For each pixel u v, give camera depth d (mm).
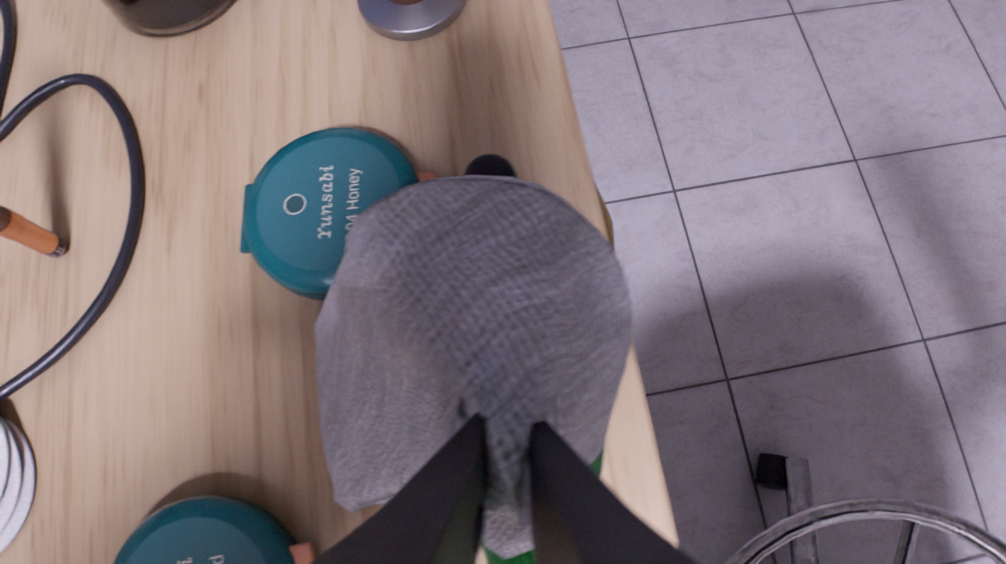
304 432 229
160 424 232
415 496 91
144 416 234
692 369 1008
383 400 165
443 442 132
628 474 218
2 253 260
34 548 220
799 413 977
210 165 267
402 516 86
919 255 1046
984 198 1073
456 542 91
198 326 244
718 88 1170
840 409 975
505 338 114
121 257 249
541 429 114
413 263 124
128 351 242
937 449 946
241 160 267
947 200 1075
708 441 972
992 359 984
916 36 1188
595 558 77
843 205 1083
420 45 280
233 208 260
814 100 1152
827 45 1190
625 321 134
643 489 216
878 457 948
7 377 242
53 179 270
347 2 291
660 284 1056
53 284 254
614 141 1146
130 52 290
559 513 88
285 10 292
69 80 280
